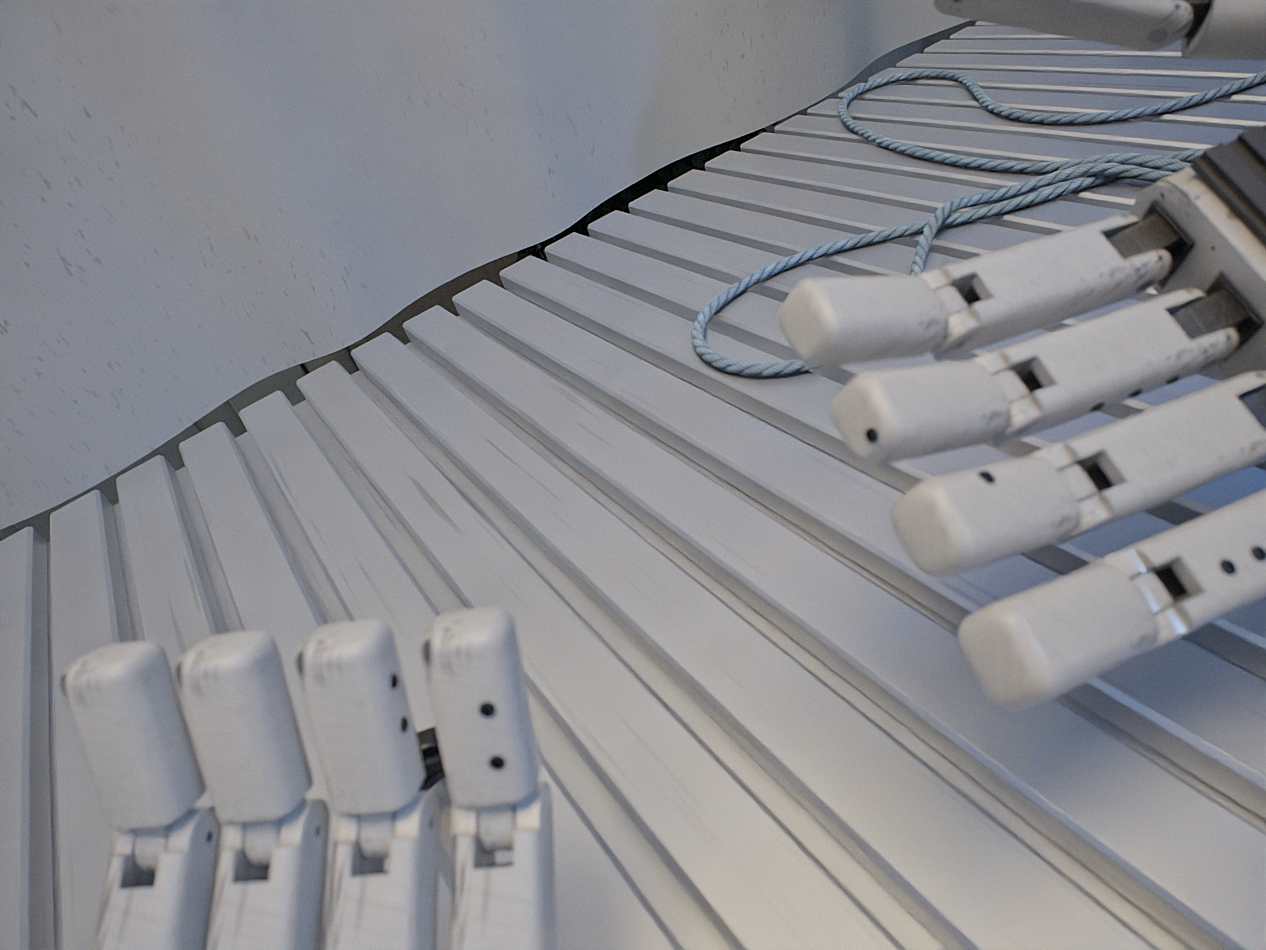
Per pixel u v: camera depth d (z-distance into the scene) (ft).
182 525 1.018
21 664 0.869
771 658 0.621
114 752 0.380
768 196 1.360
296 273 1.228
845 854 0.527
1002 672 0.328
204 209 1.137
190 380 1.228
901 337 0.418
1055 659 0.317
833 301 0.397
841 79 1.740
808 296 0.401
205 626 0.837
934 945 0.472
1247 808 0.483
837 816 0.512
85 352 1.101
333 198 1.228
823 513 0.730
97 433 1.146
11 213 0.989
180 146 1.080
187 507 1.121
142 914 0.380
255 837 0.394
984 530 0.344
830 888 0.478
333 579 0.843
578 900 0.512
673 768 0.569
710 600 0.684
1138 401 0.737
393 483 0.959
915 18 1.868
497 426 0.999
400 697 0.386
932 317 0.426
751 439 0.845
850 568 0.673
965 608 0.615
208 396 1.258
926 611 0.662
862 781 0.525
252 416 1.211
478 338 1.216
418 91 1.254
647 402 0.953
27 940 0.595
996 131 1.353
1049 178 1.095
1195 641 0.572
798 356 0.415
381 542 0.872
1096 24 0.528
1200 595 0.367
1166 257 0.468
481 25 1.235
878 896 0.502
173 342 1.192
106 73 1.006
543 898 0.367
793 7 1.569
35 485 1.124
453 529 0.857
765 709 0.587
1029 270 0.456
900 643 0.601
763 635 0.642
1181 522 0.646
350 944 0.363
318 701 0.366
